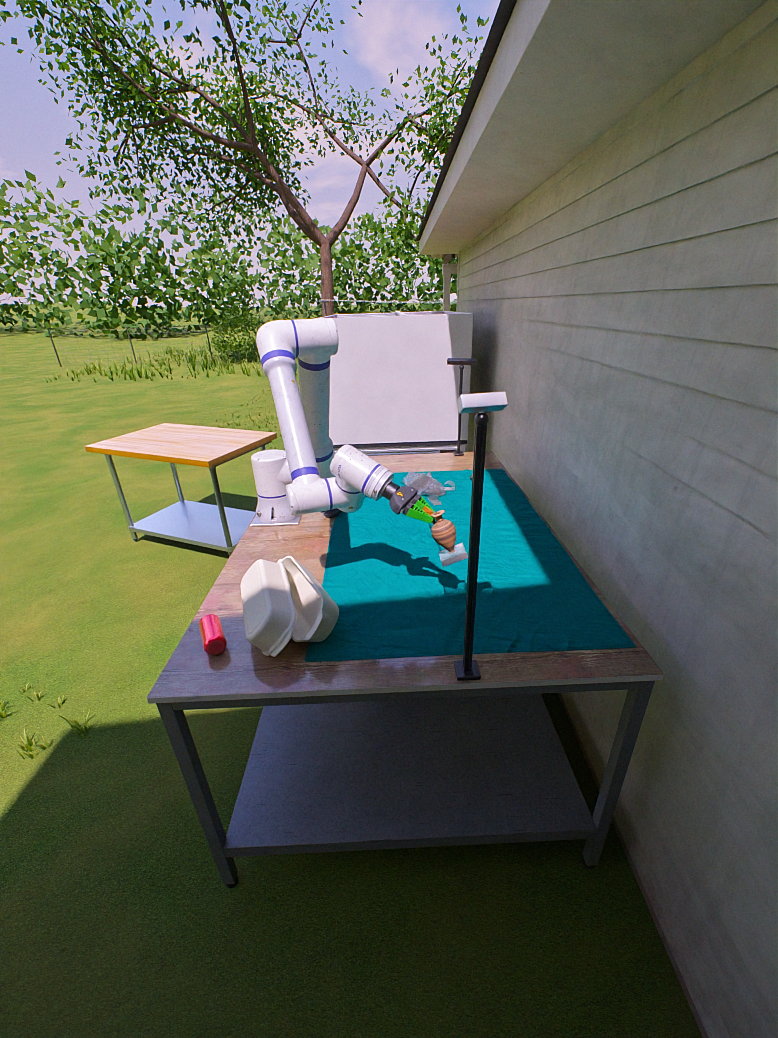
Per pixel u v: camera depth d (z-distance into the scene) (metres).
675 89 1.164
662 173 1.238
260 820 1.481
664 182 1.226
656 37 0.996
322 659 1.199
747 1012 1.002
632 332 1.426
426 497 2.179
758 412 0.937
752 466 0.957
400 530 1.869
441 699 1.911
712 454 1.076
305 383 1.619
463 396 0.825
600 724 1.733
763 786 0.946
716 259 1.040
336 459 1.269
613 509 1.561
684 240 1.161
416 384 3.396
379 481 1.252
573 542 1.944
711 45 1.035
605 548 1.644
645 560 1.375
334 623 1.232
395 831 1.438
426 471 2.515
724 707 1.049
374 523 1.936
